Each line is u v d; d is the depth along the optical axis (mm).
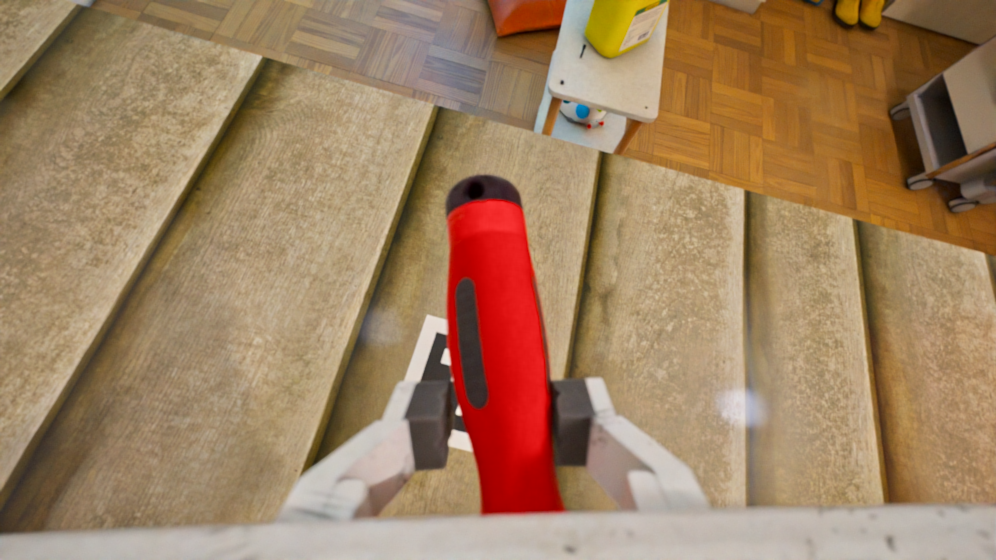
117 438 231
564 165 343
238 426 242
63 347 241
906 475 302
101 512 220
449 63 1461
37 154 275
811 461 293
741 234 350
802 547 56
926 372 334
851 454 300
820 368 320
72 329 245
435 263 296
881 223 1547
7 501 215
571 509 257
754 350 315
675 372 299
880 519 61
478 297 100
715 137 1554
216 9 1371
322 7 1449
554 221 324
